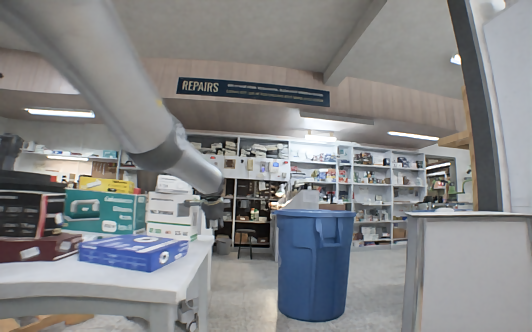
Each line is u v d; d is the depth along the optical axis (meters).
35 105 3.455
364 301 2.119
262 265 3.504
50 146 4.226
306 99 3.603
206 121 4.317
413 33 2.615
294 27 2.730
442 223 0.790
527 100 1.004
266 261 3.774
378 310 1.893
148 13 2.420
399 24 2.500
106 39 0.216
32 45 0.193
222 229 4.598
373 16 2.201
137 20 2.517
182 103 3.497
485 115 1.136
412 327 0.758
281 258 1.950
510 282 0.672
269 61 3.497
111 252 0.432
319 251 1.790
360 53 2.810
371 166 5.108
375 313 1.837
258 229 4.714
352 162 5.012
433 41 2.701
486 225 0.729
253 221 4.492
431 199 3.307
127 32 2.714
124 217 0.796
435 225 0.799
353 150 5.319
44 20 0.174
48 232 0.435
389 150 5.263
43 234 0.425
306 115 3.719
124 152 4.499
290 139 4.867
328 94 3.680
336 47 3.074
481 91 1.160
